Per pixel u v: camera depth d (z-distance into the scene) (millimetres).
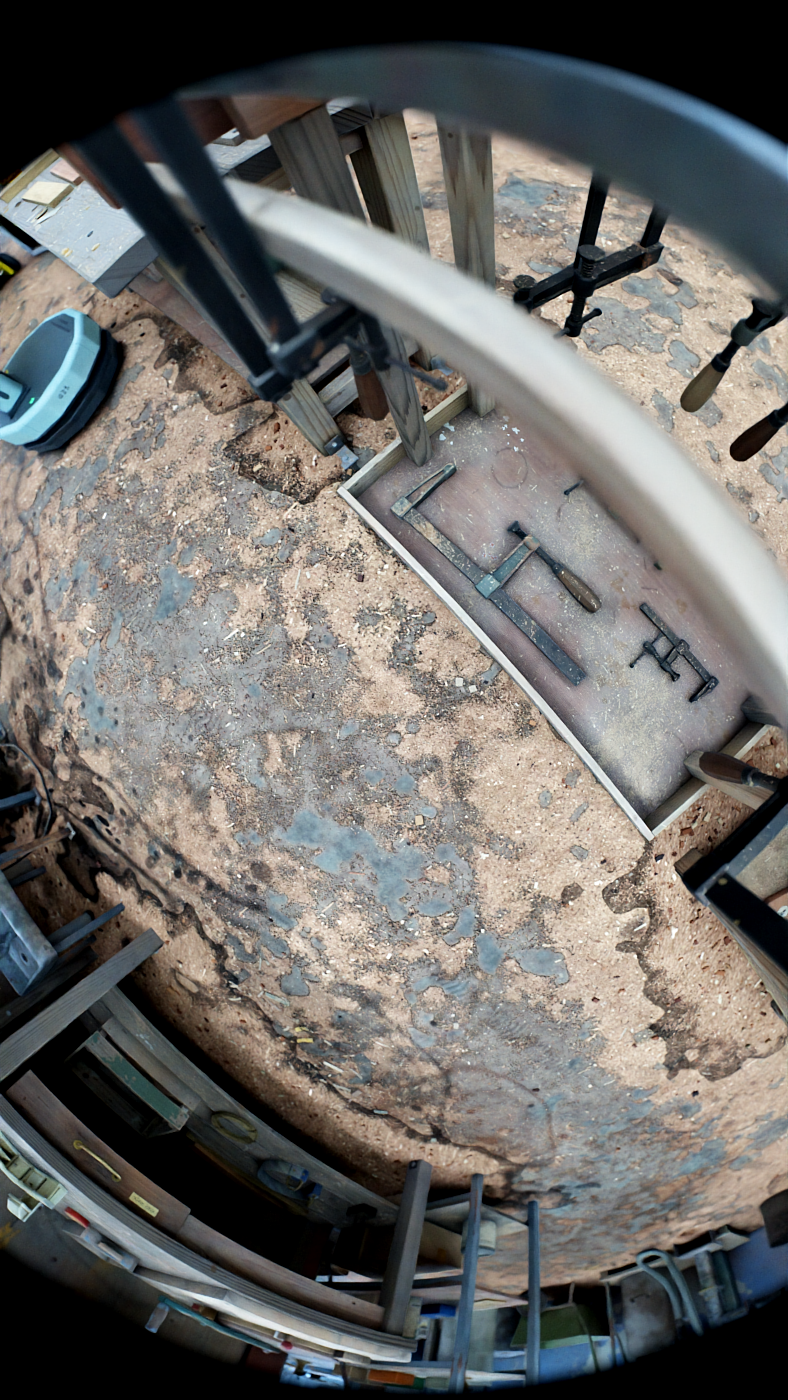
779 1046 1001
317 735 1093
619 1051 1077
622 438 96
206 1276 428
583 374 95
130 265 256
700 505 95
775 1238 798
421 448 751
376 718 1068
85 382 945
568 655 819
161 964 1260
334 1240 1252
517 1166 1187
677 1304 752
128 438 1088
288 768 1113
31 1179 428
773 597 94
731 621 107
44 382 857
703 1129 1070
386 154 318
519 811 1044
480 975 1105
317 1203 1065
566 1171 1165
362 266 98
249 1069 1267
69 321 826
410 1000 1143
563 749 1015
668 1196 1130
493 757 1039
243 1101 1294
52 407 910
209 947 1223
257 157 211
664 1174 1116
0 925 867
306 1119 1274
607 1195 1163
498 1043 1124
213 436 1050
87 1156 534
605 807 1015
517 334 96
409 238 510
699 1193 1110
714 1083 1046
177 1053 1031
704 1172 1093
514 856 1057
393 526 838
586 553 793
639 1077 1079
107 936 1280
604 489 115
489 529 814
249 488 1052
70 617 1176
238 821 1152
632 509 111
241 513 1062
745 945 613
